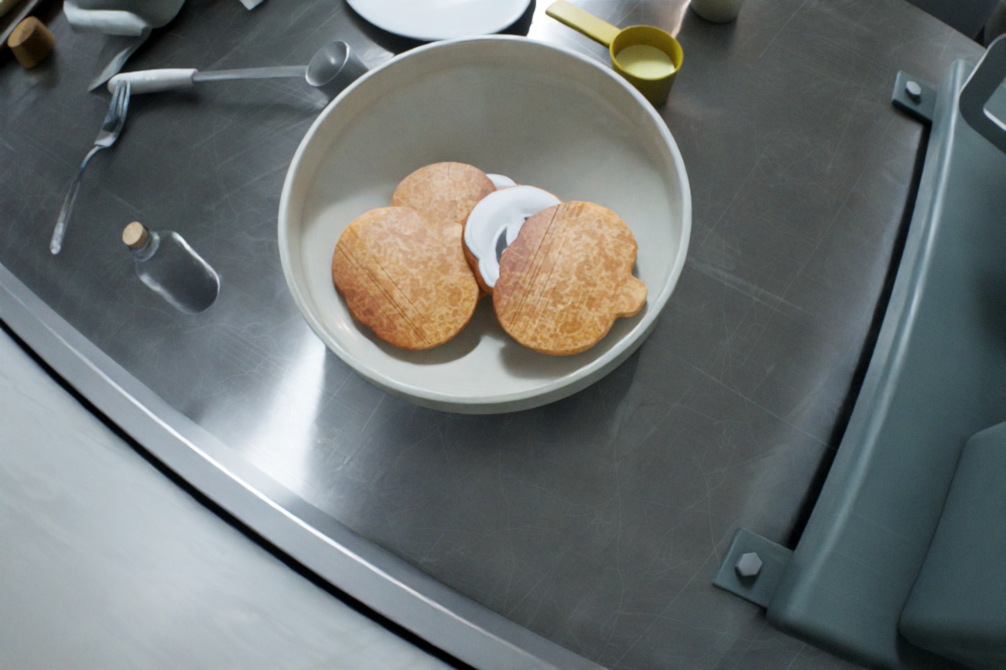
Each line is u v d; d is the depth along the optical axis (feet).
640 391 1.466
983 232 1.326
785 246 1.550
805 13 1.785
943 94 1.534
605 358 1.194
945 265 1.308
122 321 1.605
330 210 1.457
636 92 1.365
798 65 1.720
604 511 1.390
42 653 0.330
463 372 1.339
